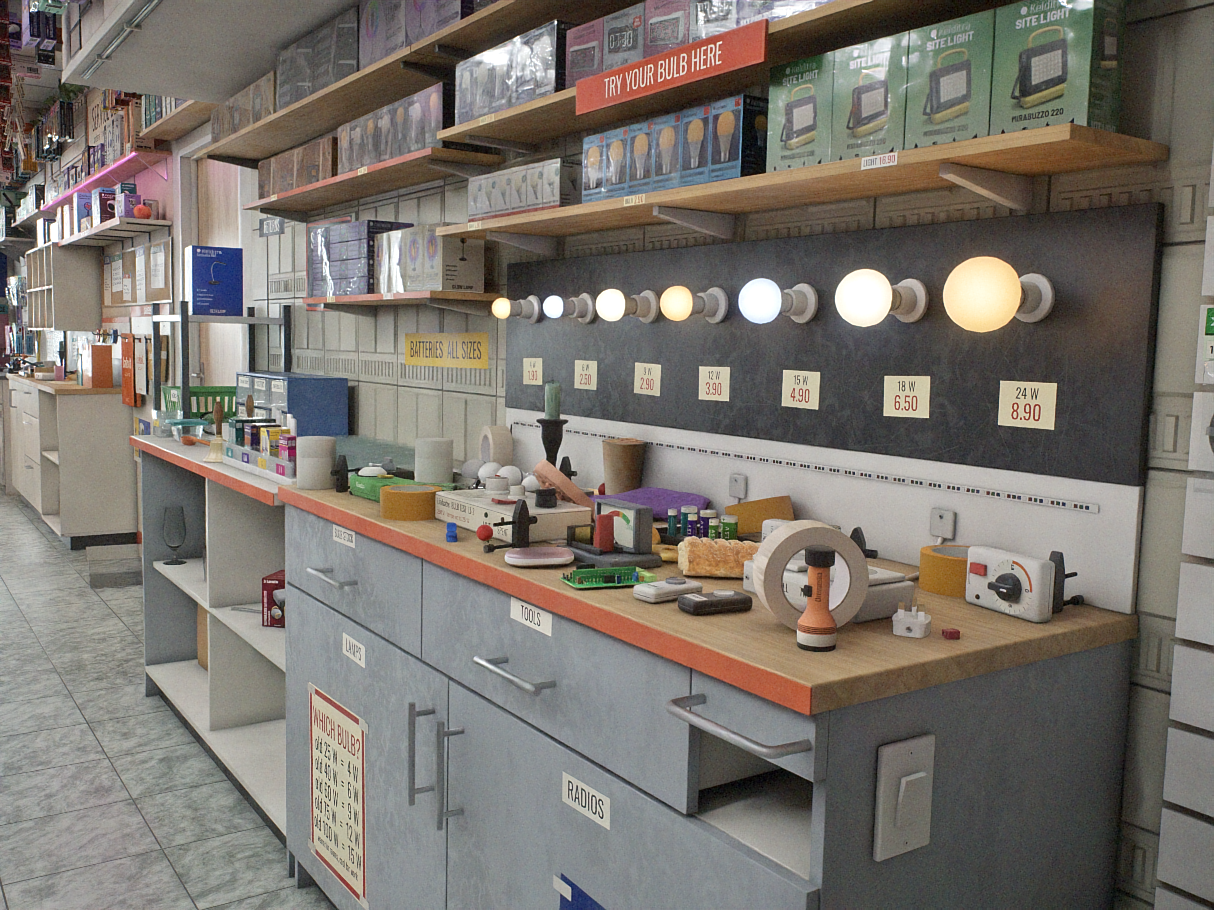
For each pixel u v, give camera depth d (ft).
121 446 20.348
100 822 8.988
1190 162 4.222
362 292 9.688
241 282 12.718
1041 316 4.681
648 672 4.198
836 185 5.160
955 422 5.099
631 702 4.299
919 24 4.961
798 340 5.926
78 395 19.856
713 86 6.241
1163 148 4.258
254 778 9.072
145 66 12.042
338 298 9.917
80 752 10.469
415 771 6.031
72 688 12.336
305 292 12.506
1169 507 4.334
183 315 12.198
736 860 3.810
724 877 3.867
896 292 5.157
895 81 4.823
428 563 5.795
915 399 5.284
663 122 6.169
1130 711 4.502
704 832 3.952
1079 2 4.128
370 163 9.577
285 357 12.885
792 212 6.016
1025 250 4.763
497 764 5.238
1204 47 4.159
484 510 5.867
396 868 6.300
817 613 3.804
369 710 6.553
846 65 5.041
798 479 5.984
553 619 4.763
